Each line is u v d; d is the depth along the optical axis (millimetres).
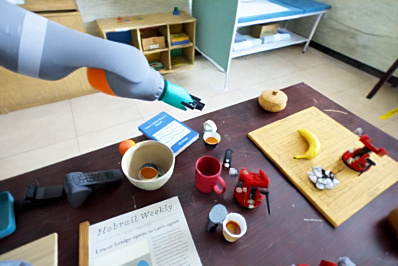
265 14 2451
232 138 862
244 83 2571
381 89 2644
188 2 2501
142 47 2281
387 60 2718
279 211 648
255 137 849
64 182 591
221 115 964
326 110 1037
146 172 674
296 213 646
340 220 620
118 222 590
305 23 3493
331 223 630
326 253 571
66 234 568
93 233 566
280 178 735
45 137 1771
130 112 2064
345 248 583
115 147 794
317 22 3010
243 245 572
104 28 1962
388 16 2590
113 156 763
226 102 2270
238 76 2685
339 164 772
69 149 1695
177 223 598
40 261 512
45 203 620
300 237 596
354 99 2453
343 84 2689
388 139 910
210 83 2526
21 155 1628
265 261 548
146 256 534
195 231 592
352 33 2955
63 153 1663
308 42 3211
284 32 3104
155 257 534
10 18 394
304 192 686
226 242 575
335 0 3017
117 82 527
